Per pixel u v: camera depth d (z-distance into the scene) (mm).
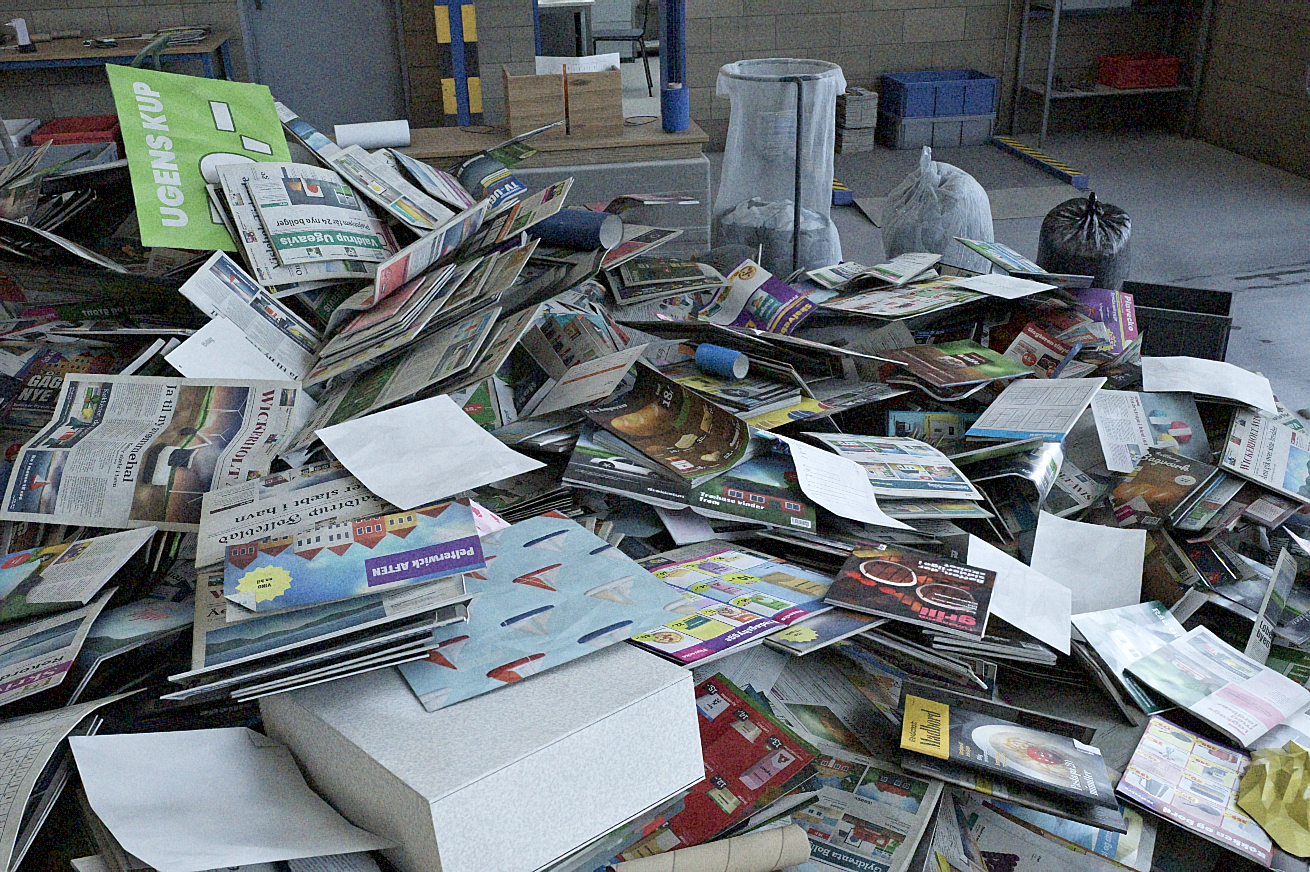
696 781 1208
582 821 1124
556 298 2894
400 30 7042
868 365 3024
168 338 2219
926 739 1623
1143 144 7526
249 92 2775
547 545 1527
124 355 2385
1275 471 2670
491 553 1540
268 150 2691
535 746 1082
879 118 7708
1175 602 2291
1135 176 6803
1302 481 2660
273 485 1691
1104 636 2147
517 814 1077
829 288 3244
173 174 2519
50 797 1127
